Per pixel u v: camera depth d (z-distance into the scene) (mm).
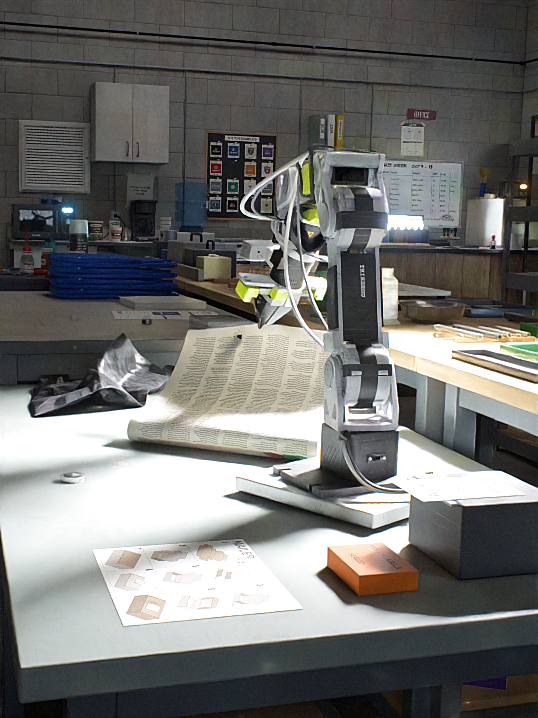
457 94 9029
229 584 951
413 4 8793
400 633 861
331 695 889
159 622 859
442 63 8946
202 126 8398
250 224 8633
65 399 1719
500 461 4791
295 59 8553
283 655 831
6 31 7848
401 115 8902
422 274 6382
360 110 8782
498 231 8656
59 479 1310
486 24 9020
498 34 9067
